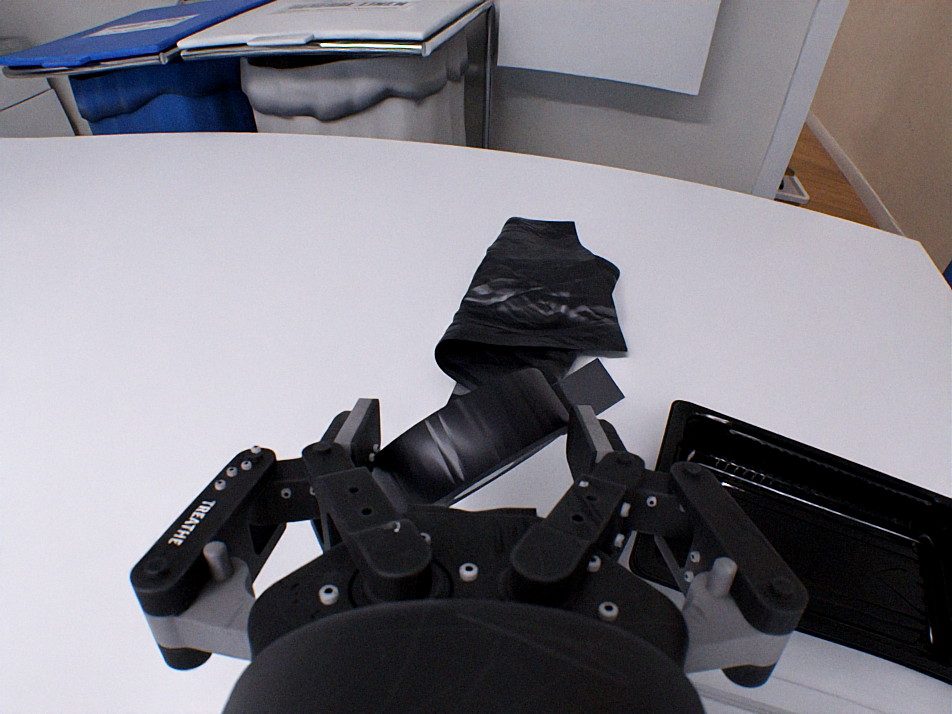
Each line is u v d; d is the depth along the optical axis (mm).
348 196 519
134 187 552
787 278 447
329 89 737
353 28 606
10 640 211
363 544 88
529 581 82
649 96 1053
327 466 127
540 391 178
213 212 502
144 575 82
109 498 277
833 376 363
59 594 231
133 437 310
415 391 345
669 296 421
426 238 467
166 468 296
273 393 340
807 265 465
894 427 328
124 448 303
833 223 530
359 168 564
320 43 624
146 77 761
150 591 78
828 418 334
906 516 268
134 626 226
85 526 262
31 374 343
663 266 449
